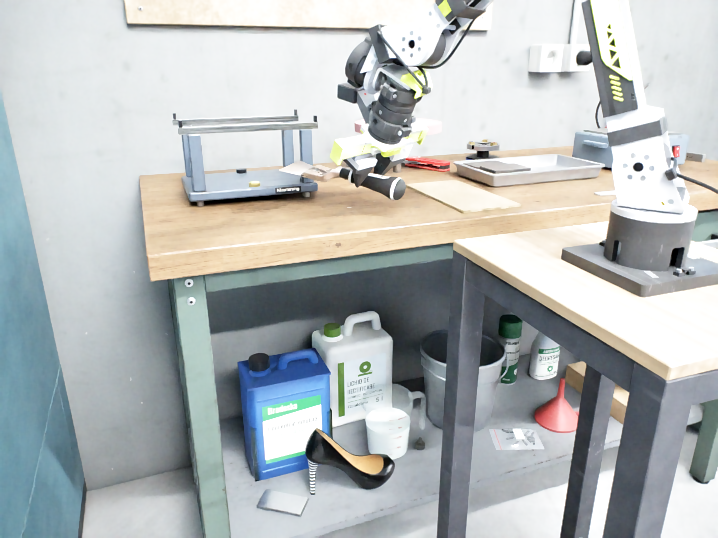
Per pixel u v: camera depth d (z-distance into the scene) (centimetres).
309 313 160.0
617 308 61.0
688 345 53.2
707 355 51.4
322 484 127.3
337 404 143.9
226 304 150.0
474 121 159.3
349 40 139.3
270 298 154.1
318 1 131.8
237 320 152.7
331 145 146.3
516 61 158.0
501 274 72.9
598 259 71.3
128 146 128.9
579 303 62.2
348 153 84.7
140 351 145.6
